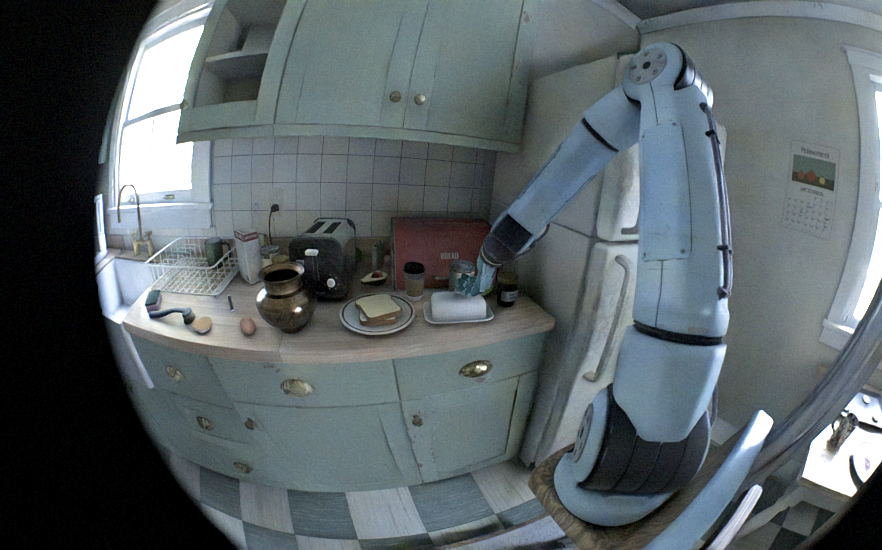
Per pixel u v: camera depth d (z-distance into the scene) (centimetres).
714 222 20.1
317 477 45.5
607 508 15.4
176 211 42.0
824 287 66.9
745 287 105.7
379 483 59.2
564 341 76.8
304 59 47.7
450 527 56.4
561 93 77.6
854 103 43.5
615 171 61.5
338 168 87.5
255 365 34.8
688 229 20.4
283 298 40.7
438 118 74.5
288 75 46.6
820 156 67.9
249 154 64.0
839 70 45.6
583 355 70.9
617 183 61.2
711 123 22.1
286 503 31.8
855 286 50.8
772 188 93.4
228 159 58.1
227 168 58.6
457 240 90.9
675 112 23.6
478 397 71.6
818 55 54.0
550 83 82.2
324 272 60.2
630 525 15.3
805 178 76.7
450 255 86.7
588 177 41.4
